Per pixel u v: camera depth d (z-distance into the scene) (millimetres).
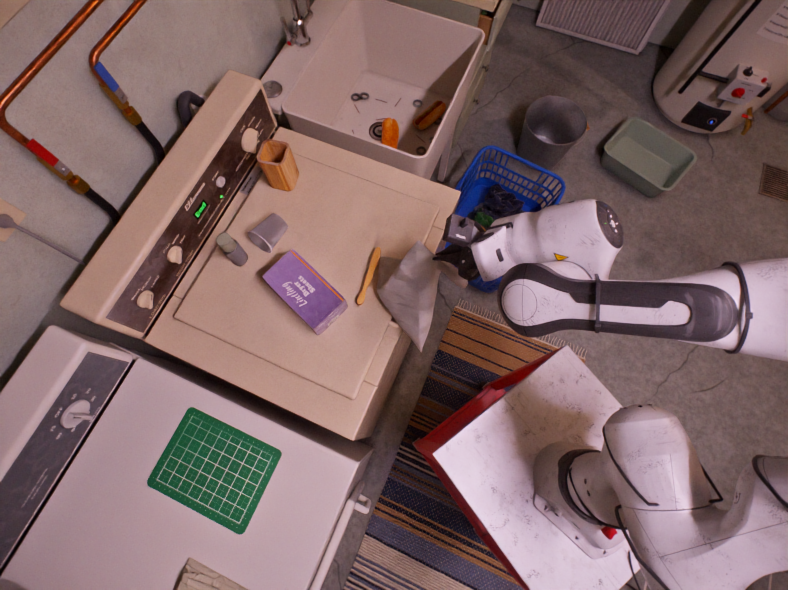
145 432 924
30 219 868
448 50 1496
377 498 1692
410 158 1232
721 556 476
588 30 2459
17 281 893
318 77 1428
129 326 930
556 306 516
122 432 925
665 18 2344
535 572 829
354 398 923
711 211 2102
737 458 1719
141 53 961
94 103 902
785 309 402
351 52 1584
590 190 2154
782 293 405
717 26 1872
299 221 1069
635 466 557
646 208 2114
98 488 888
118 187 1043
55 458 858
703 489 534
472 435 917
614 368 1850
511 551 842
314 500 873
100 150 958
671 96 2199
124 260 879
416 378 1850
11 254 859
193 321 985
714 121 2128
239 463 897
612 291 475
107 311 853
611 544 785
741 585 483
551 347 1881
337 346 959
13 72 740
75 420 857
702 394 1806
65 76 825
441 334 1915
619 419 592
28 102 781
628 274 1997
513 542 847
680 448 546
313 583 962
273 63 1351
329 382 932
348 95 1689
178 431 921
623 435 578
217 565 837
